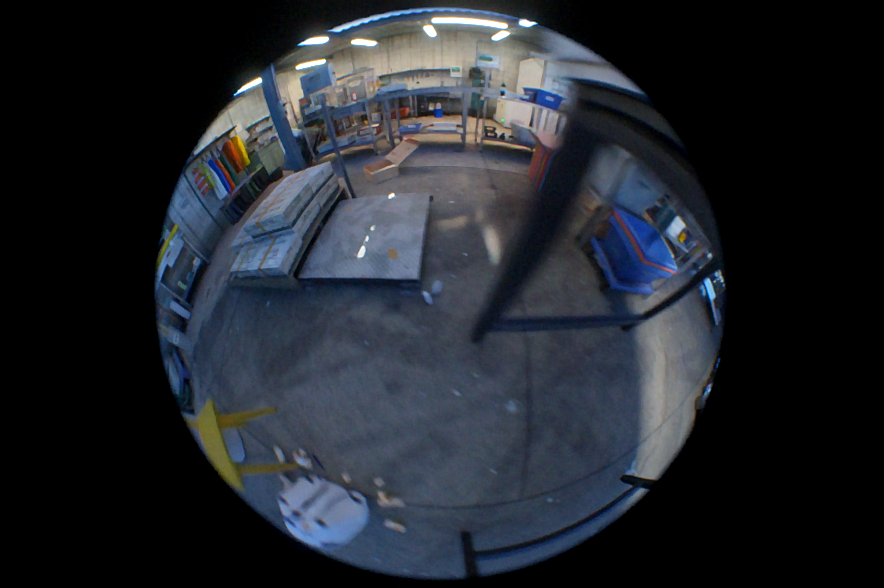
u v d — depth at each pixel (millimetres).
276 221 781
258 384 667
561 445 555
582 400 653
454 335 851
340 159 1019
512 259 328
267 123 1556
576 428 586
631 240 617
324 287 985
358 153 2131
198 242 1047
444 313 904
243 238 915
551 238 228
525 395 704
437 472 545
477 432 637
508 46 1340
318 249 1025
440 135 2393
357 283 966
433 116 3718
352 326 872
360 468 532
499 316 515
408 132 1809
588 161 117
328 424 628
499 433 628
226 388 586
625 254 701
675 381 505
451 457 583
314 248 1033
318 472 479
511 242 1125
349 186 1268
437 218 1234
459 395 721
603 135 63
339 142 1721
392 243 1015
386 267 935
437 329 866
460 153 1893
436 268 1029
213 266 1223
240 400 579
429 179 1524
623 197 732
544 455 544
